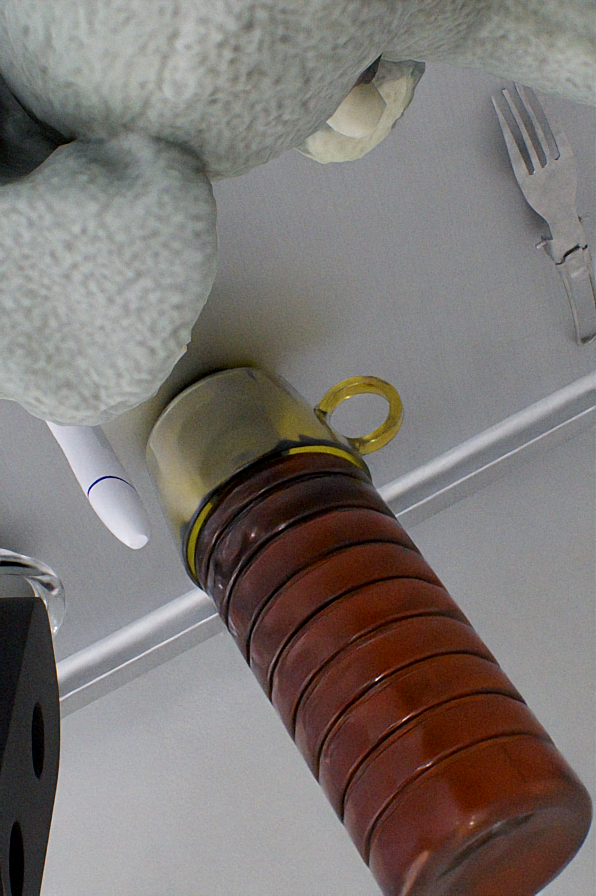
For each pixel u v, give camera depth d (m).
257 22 0.299
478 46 0.364
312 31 0.304
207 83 0.304
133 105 0.310
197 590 0.706
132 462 0.643
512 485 0.811
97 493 0.473
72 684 0.697
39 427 0.612
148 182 0.313
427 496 0.716
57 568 0.662
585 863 0.693
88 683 0.696
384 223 0.622
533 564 0.783
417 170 0.612
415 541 0.804
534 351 0.704
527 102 0.608
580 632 0.757
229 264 0.602
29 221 0.313
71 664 0.700
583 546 0.783
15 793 0.117
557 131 0.617
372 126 0.363
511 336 0.692
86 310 0.318
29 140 0.342
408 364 0.676
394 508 0.716
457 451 0.722
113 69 0.305
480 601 0.777
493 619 0.770
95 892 0.731
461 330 0.676
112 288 0.315
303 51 0.306
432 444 0.713
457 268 0.653
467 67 0.375
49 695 0.133
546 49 0.362
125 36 0.301
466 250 0.649
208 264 0.316
